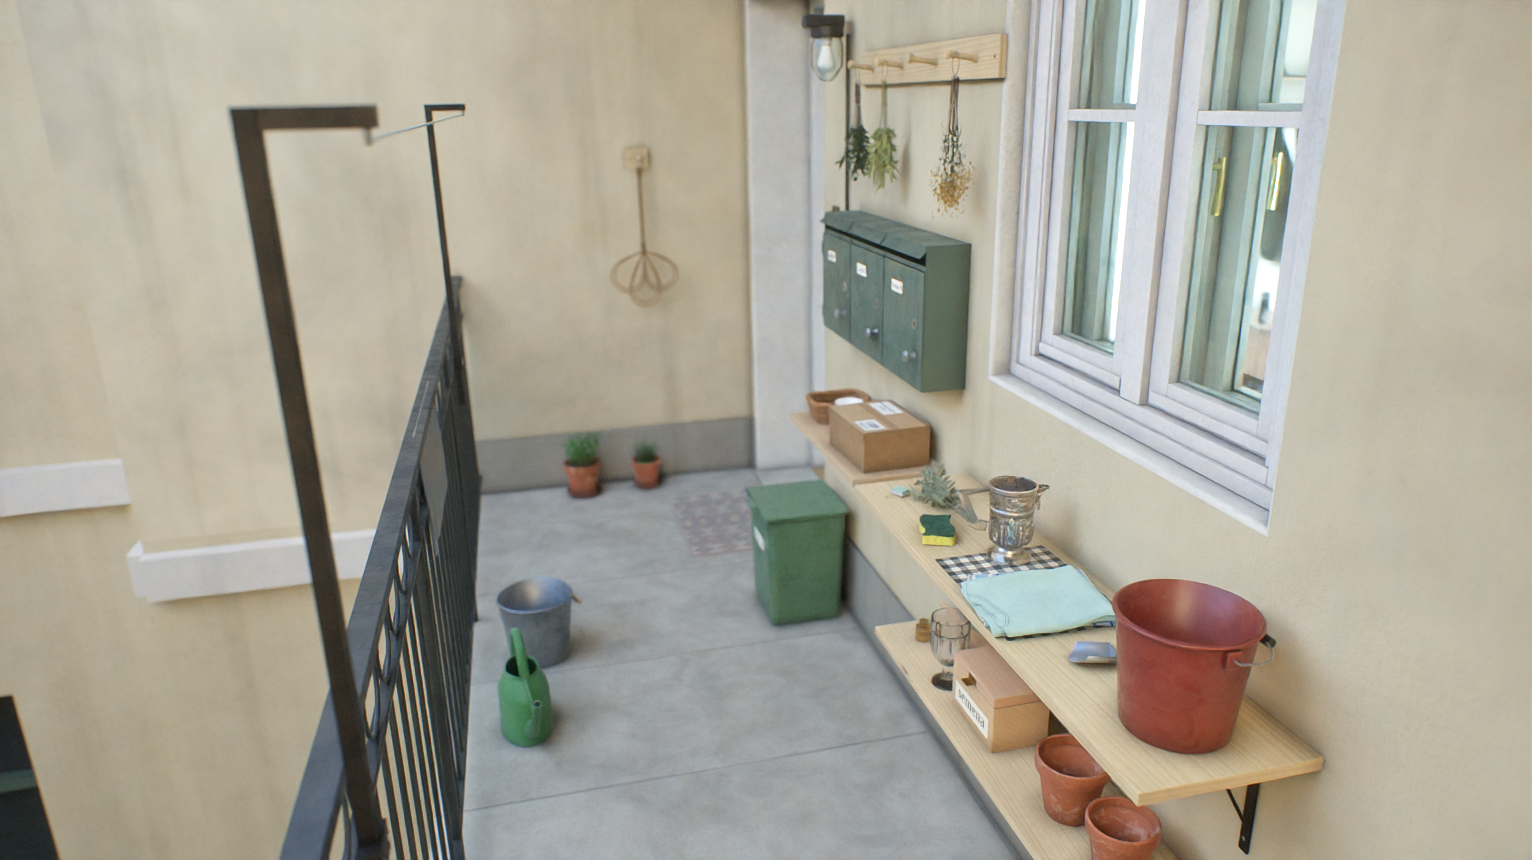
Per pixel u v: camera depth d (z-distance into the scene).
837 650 3.344
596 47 4.286
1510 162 1.090
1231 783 1.406
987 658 2.211
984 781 2.021
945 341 2.456
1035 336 2.267
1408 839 1.307
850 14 3.068
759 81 4.424
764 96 4.448
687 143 4.496
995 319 2.327
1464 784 1.218
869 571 3.353
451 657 2.618
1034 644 1.745
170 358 4.243
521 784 2.717
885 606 3.226
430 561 2.406
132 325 4.171
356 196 4.232
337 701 1.017
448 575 2.786
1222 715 1.424
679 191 4.550
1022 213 2.243
